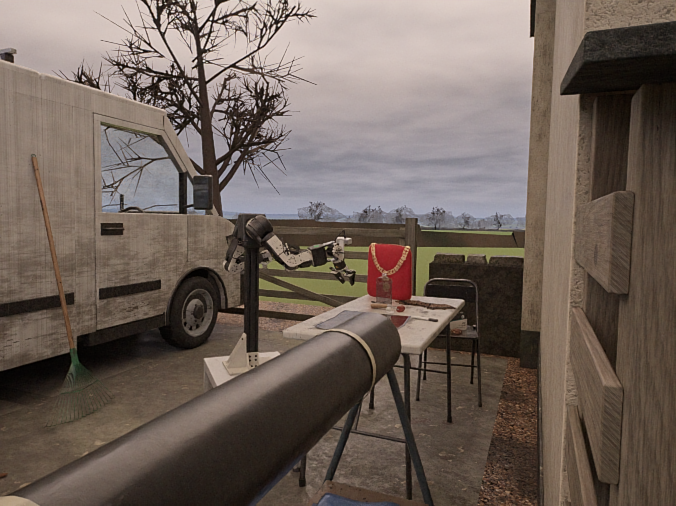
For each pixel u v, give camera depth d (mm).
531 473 2369
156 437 683
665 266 408
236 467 727
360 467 2390
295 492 2164
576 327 718
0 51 2927
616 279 422
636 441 423
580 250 708
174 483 629
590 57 352
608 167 752
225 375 2292
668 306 408
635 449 424
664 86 401
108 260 3503
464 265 4505
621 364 440
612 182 751
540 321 4020
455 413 3082
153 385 3493
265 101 19028
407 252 2887
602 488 779
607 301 762
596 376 476
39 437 2660
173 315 4194
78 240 3273
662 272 409
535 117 3952
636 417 422
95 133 3359
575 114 894
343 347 1235
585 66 373
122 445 656
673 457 413
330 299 5110
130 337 4854
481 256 4511
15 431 2730
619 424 427
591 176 769
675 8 759
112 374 3721
